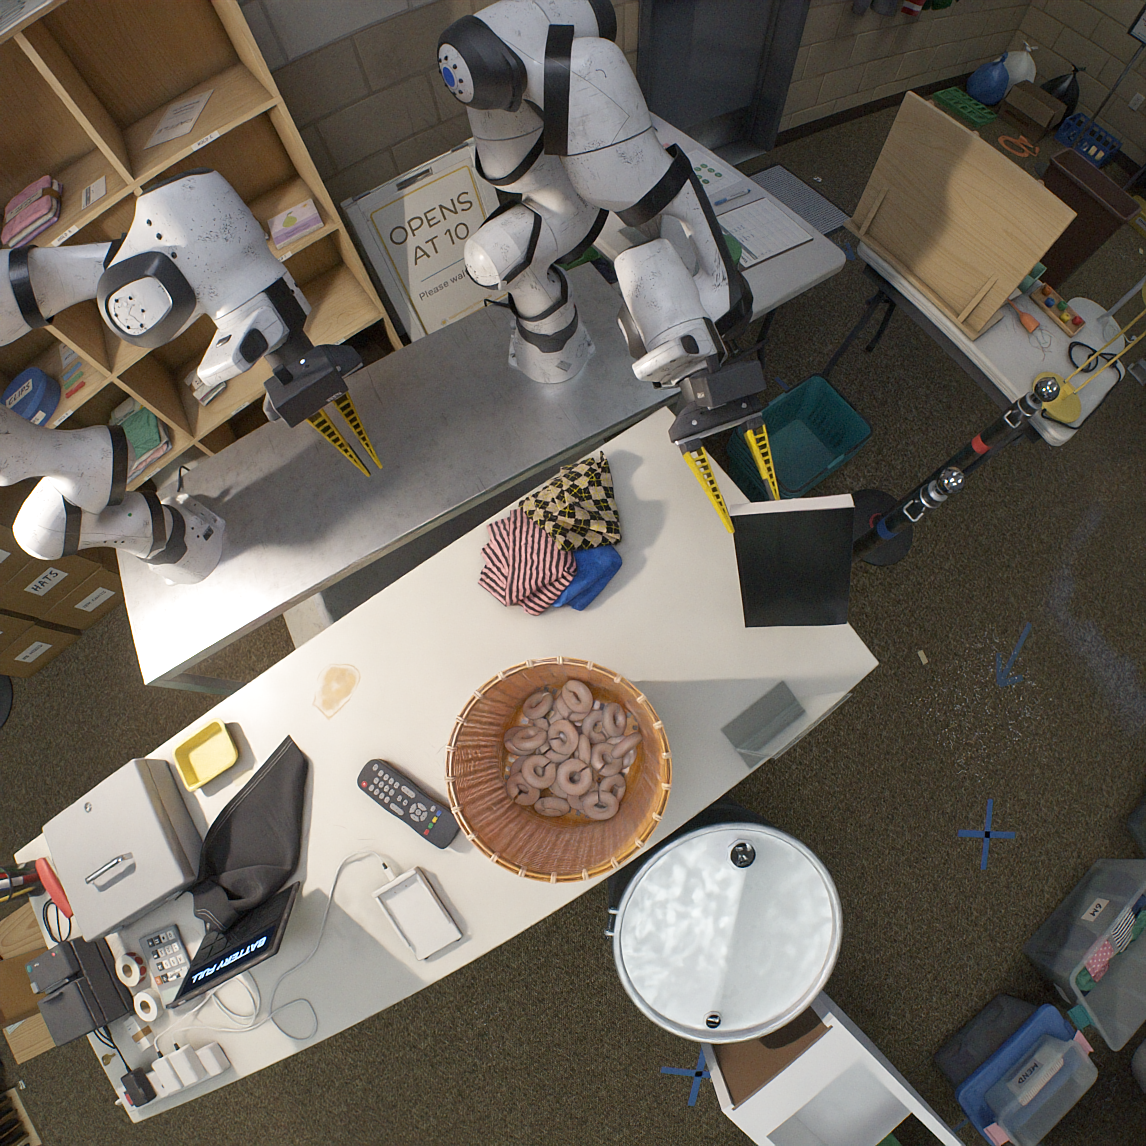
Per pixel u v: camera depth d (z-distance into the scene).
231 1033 0.751
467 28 0.430
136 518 0.822
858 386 2.103
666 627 0.949
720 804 1.210
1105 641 1.706
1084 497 1.894
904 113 1.057
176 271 0.393
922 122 1.035
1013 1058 1.105
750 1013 0.886
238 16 0.777
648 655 0.936
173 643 0.985
